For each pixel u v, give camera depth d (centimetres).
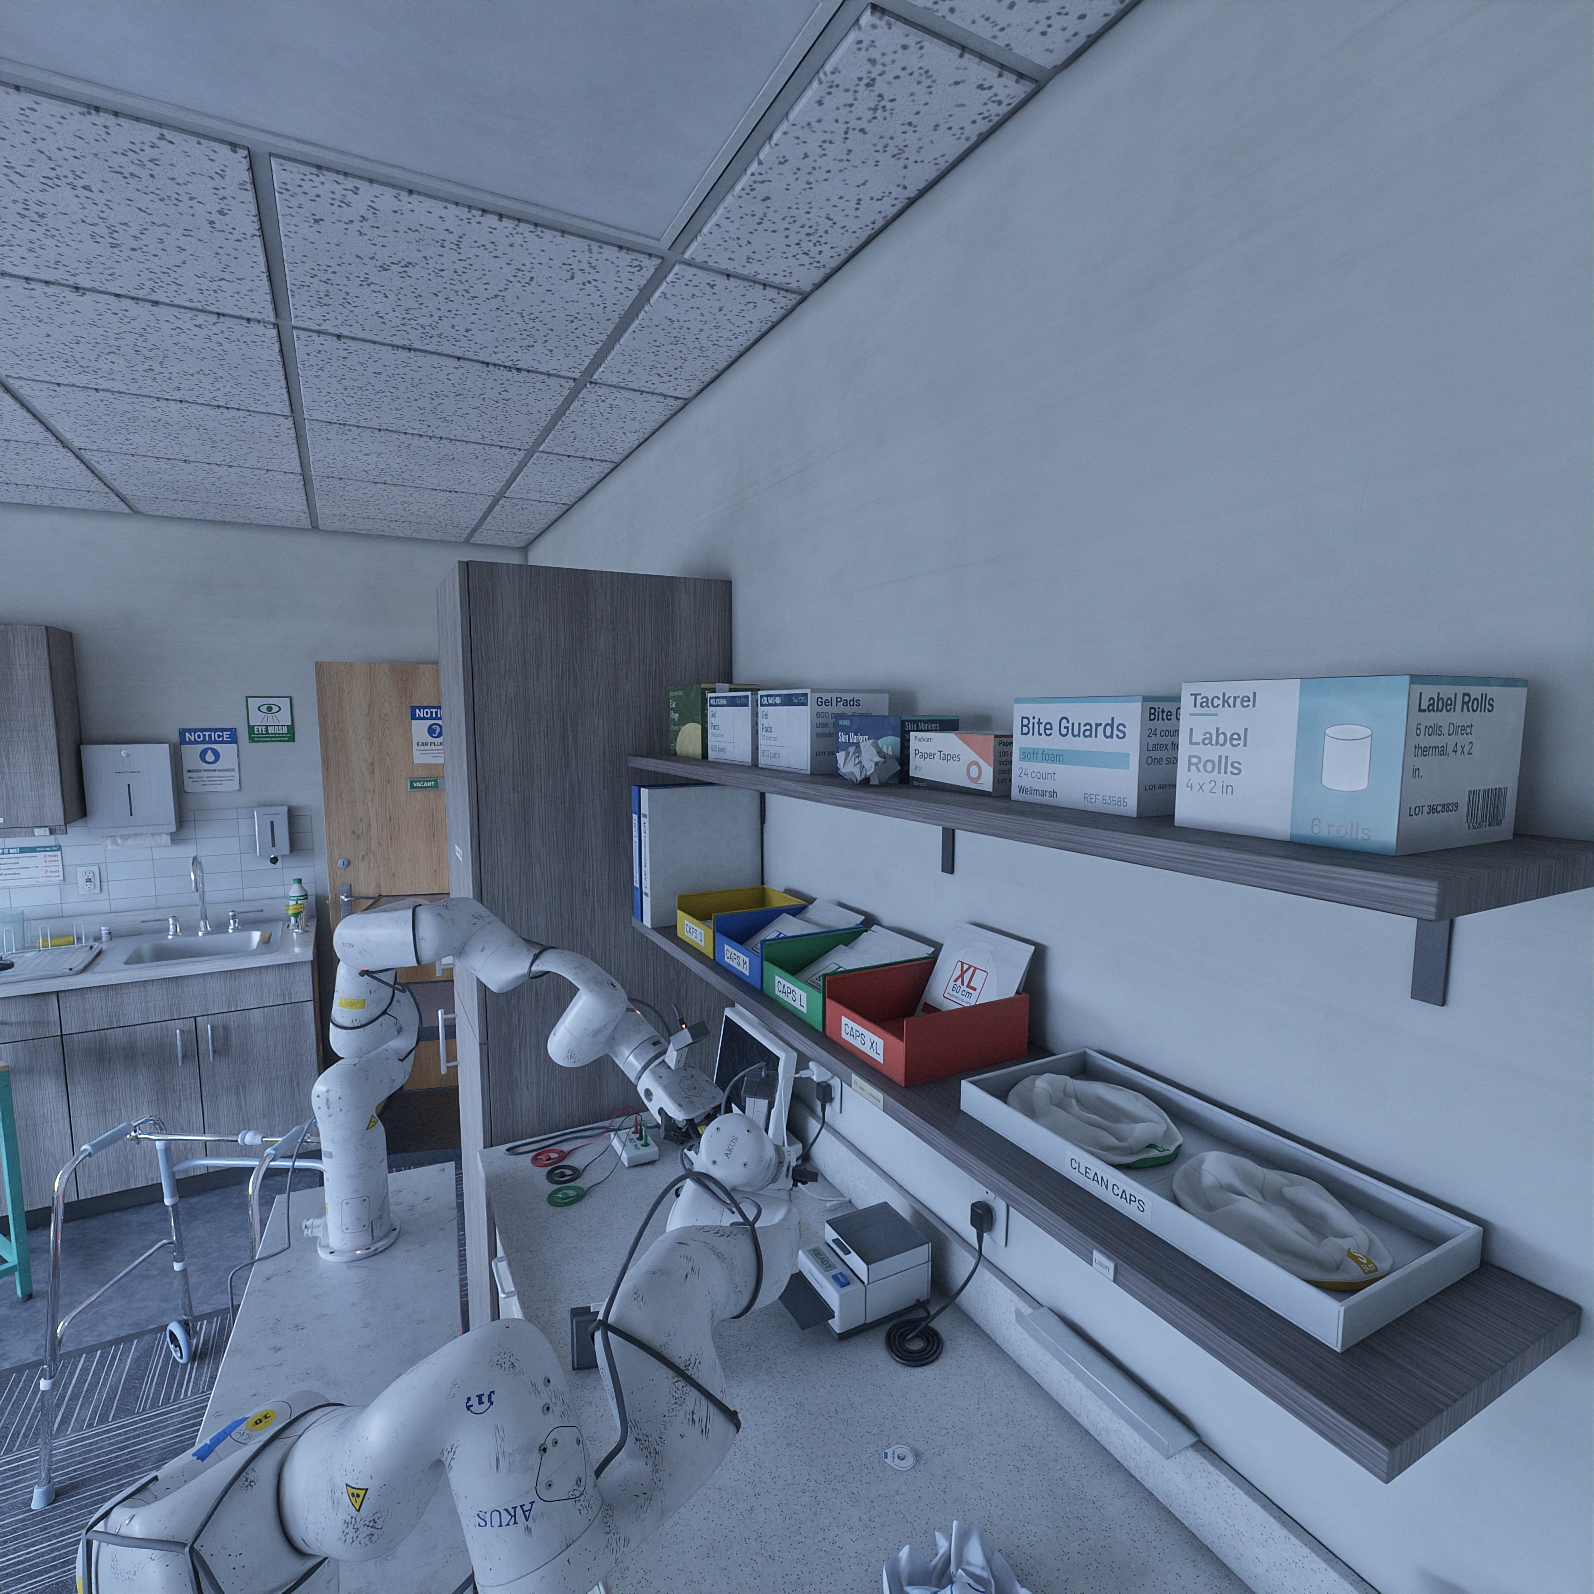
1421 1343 60.9
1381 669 74.9
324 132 114.2
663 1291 63.6
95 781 326.2
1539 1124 66.5
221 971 310.2
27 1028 285.5
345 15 95.0
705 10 94.3
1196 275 88.7
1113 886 102.6
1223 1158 78.7
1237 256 84.6
